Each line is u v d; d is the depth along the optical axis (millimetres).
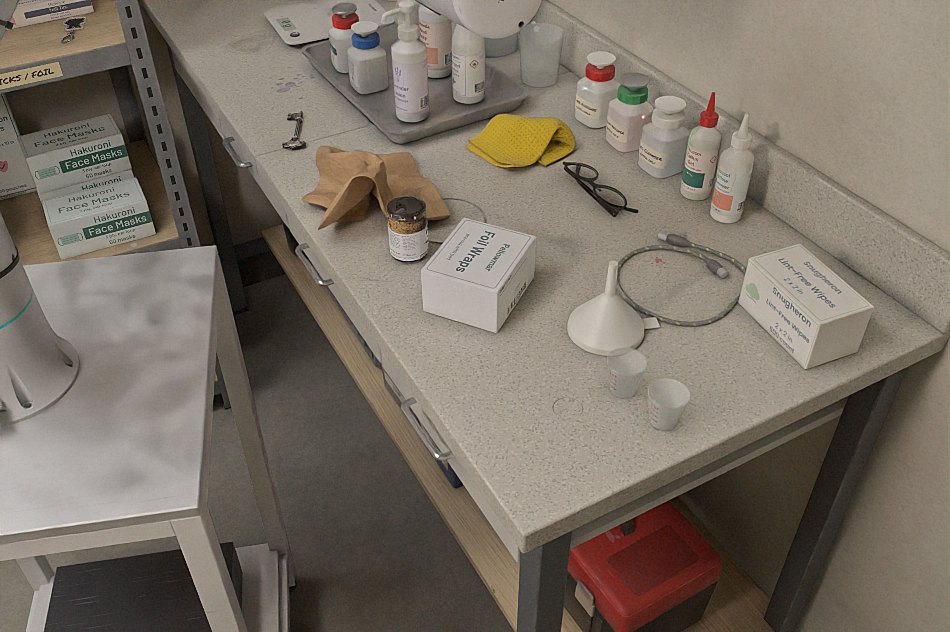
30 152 1805
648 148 1317
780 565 1550
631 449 940
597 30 1515
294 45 1690
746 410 980
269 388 2269
